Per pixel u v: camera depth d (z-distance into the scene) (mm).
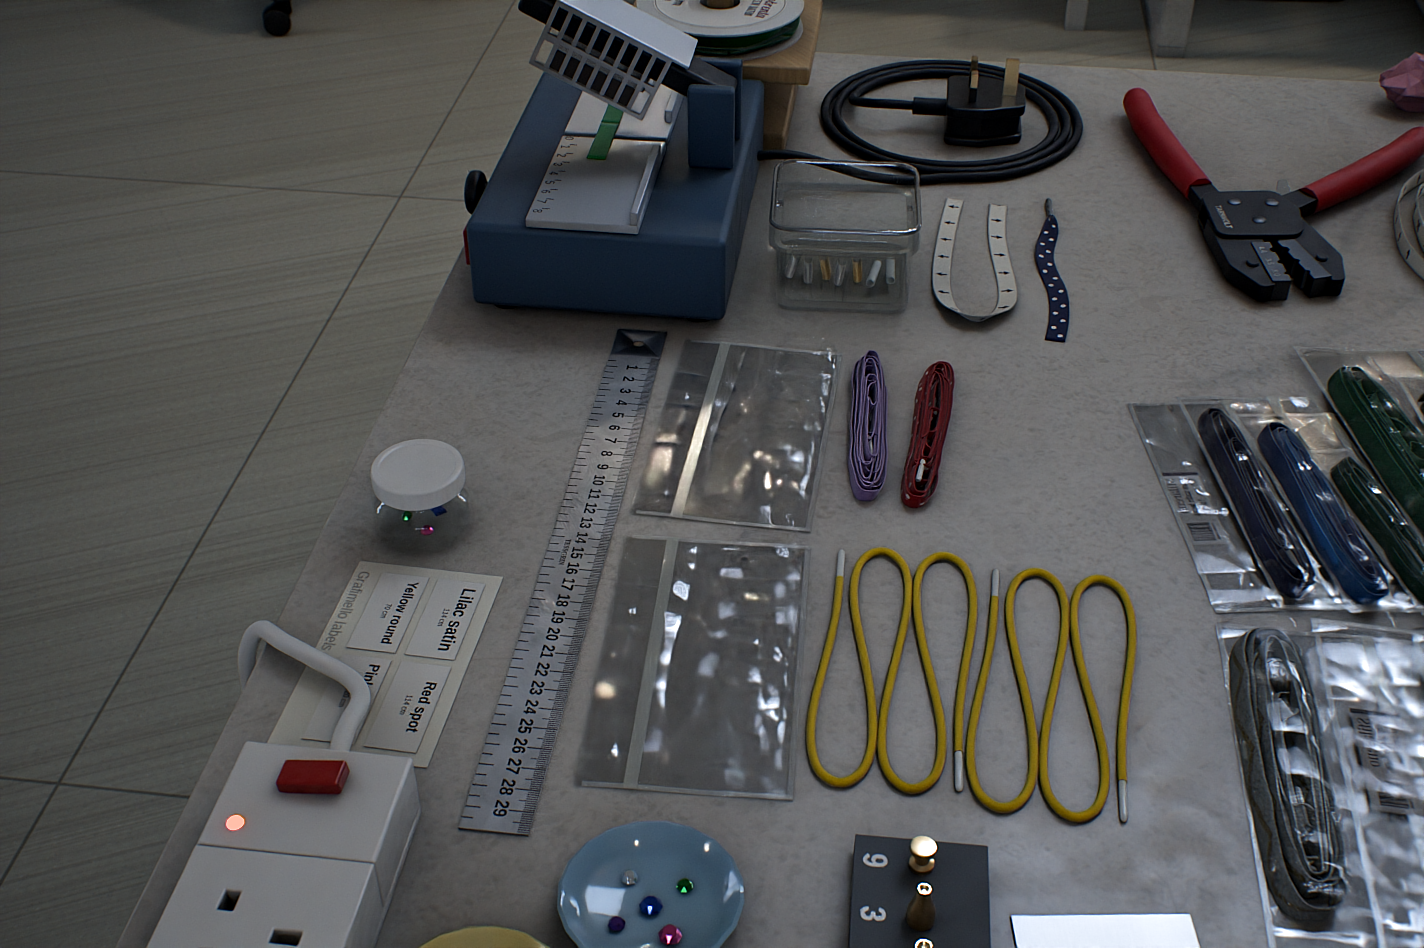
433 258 2367
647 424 757
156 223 2448
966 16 3076
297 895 511
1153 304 841
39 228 2436
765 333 819
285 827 532
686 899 541
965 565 674
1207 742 601
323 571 676
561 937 533
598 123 878
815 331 820
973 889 536
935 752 597
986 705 616
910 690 622
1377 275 863
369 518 703
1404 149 940
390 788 545
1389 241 892
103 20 3058
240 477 1959
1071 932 533
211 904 508
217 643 1733
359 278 2323
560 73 829
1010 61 967
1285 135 994
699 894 543
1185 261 875
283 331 2213
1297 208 888
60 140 2665
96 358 2161
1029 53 2942
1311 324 826
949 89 987
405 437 749
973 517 704
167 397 2091
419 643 641
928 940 520
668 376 789
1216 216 882
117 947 530
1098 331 820
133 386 2110
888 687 618
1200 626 650
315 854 524
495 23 3048
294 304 2268
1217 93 1041
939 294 844
